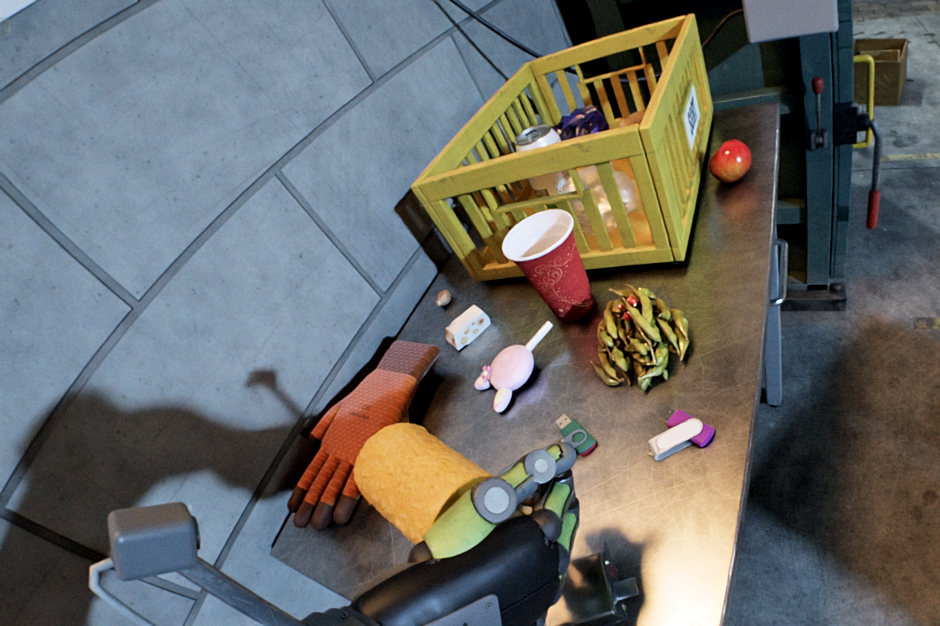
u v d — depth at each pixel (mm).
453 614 182
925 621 846
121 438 347
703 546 319
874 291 1404
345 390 584
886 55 2081
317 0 473
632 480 371
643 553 331
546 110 762
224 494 442
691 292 477
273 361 492
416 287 688
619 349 450
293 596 515
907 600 887
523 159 440
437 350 521
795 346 1395
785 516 1106
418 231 682
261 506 481
